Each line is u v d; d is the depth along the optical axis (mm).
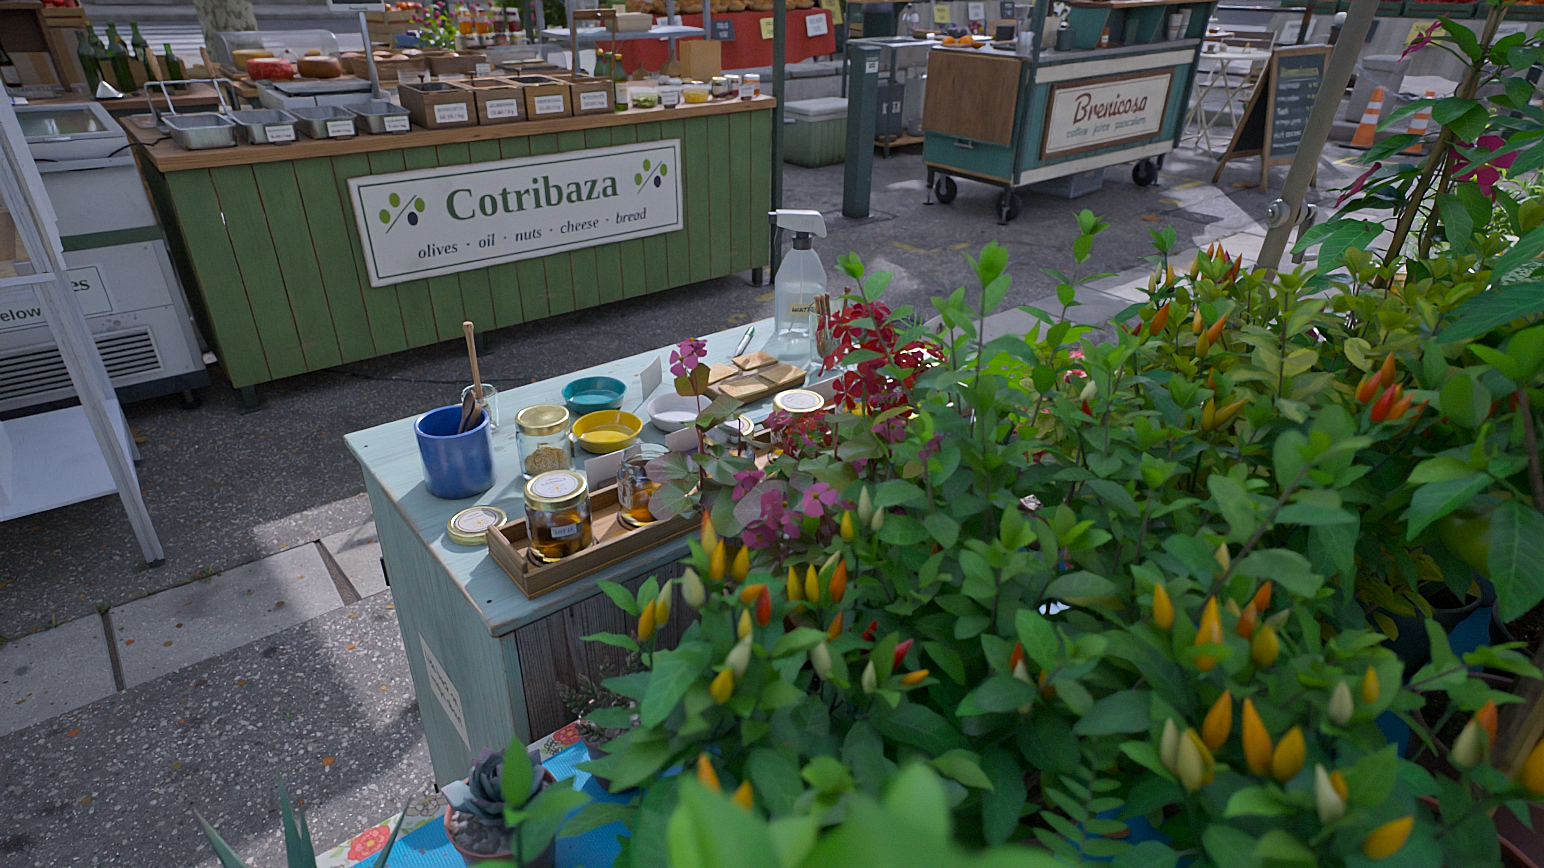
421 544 1016
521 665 920
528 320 3611
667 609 529
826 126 6549
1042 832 476
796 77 7773
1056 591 522
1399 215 945
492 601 912
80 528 2494
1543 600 903
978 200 5821
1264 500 589
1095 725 424
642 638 535
